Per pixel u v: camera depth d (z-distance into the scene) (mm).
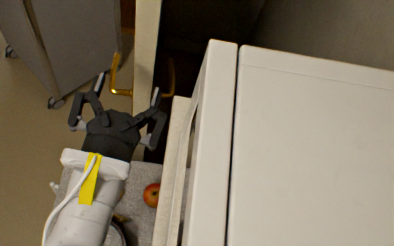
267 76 377
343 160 353
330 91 382
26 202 1847
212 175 328
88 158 516
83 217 524
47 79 1795
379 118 378
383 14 825
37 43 1552
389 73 403
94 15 1674
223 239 309
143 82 859
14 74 2103
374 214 336
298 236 317
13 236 1778
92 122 606
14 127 1984
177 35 2230
